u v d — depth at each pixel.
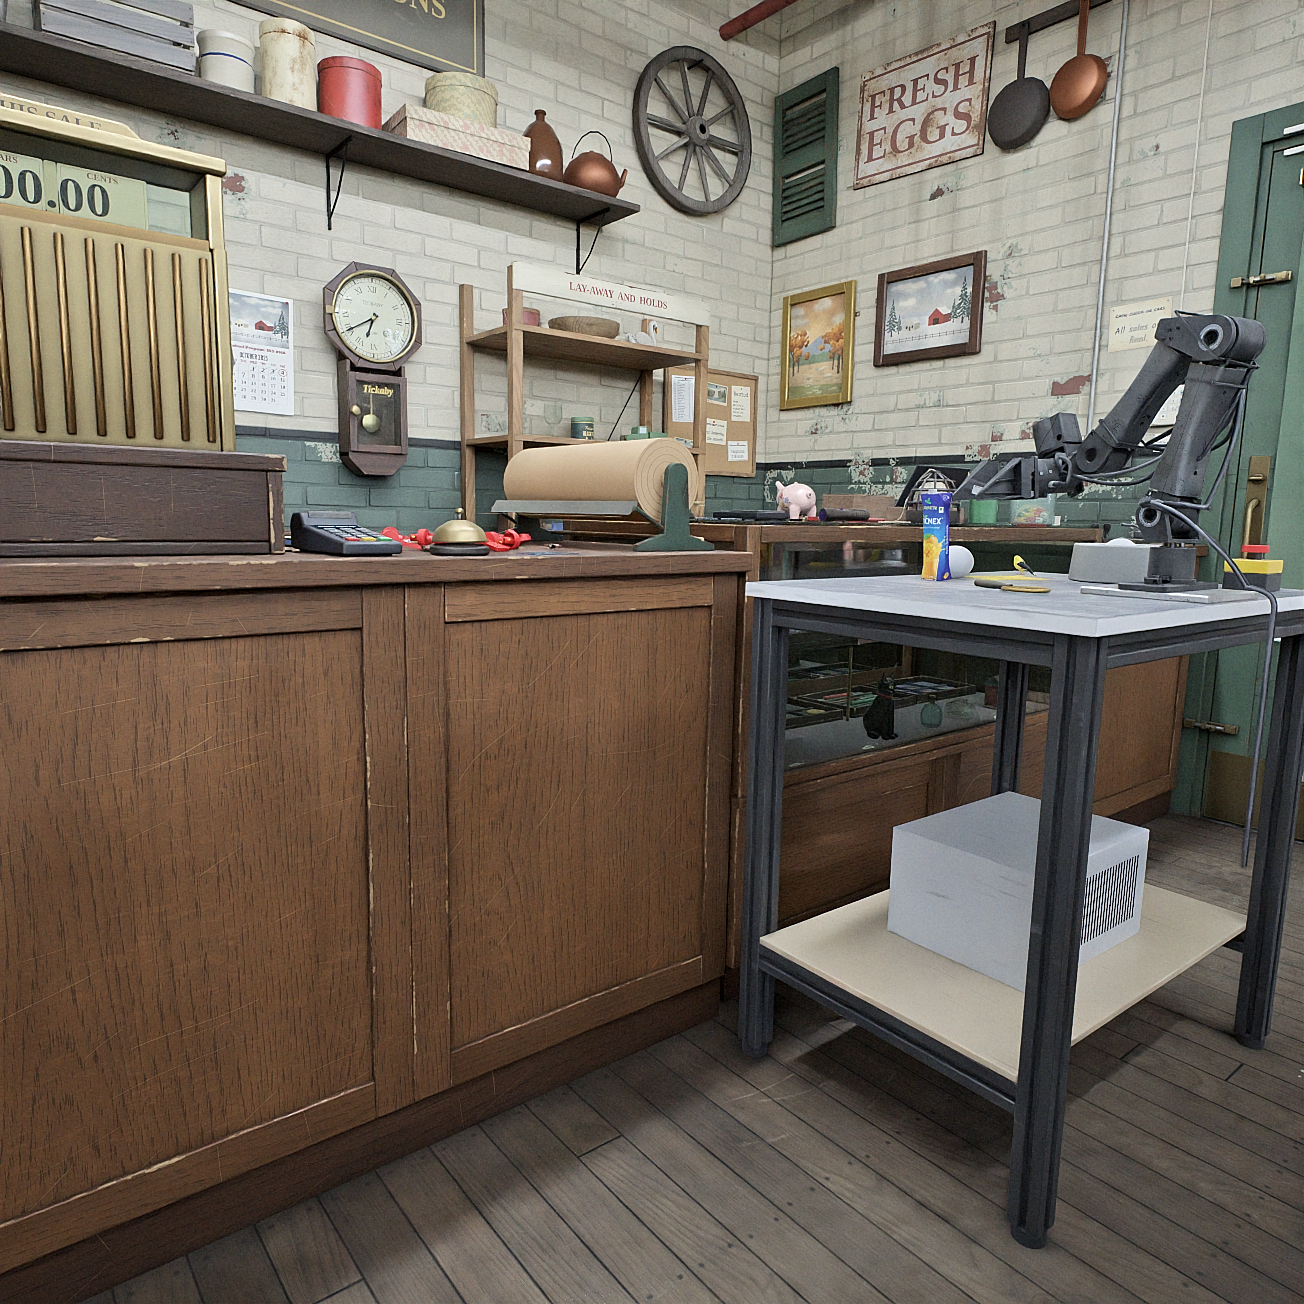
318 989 1.252
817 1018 1.777
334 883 1.247
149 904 1.103
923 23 3.612
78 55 2.371
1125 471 1.473
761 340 4.350
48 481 1.066
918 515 2.148
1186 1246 1.234
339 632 1.208
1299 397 2.717
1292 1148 1.432
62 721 1.022
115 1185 1.111
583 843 1.511
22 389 1.084
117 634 1.039
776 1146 1.414
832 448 4.129
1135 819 2.912
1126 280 3.090
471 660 1.337
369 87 2.877
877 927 1.650
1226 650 2.933
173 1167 1.152
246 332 2.923
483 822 1.384
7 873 1.008
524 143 3.150
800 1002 1.834
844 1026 1.751
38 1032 1.046
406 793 1.289
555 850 1.476
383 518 3.291
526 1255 1.197
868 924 1.662
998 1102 1.243
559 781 1.464
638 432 3.682
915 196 3.698
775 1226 1.255
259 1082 1.216
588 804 1.507
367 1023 1.305
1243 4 2.767
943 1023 1.340
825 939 1.599
